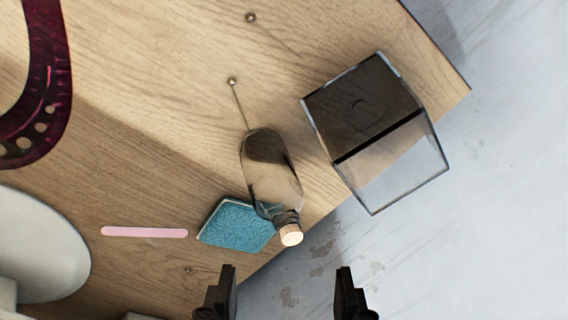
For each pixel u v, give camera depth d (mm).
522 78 425
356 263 481
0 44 286
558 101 386
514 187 390
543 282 335
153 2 302
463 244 405
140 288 506
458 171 440
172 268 495
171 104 361
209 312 223
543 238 351
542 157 380
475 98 458
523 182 385
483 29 482
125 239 448
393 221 471
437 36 527
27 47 295
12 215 369
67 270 433
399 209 472
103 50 315
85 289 486
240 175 428
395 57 382
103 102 343
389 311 430
